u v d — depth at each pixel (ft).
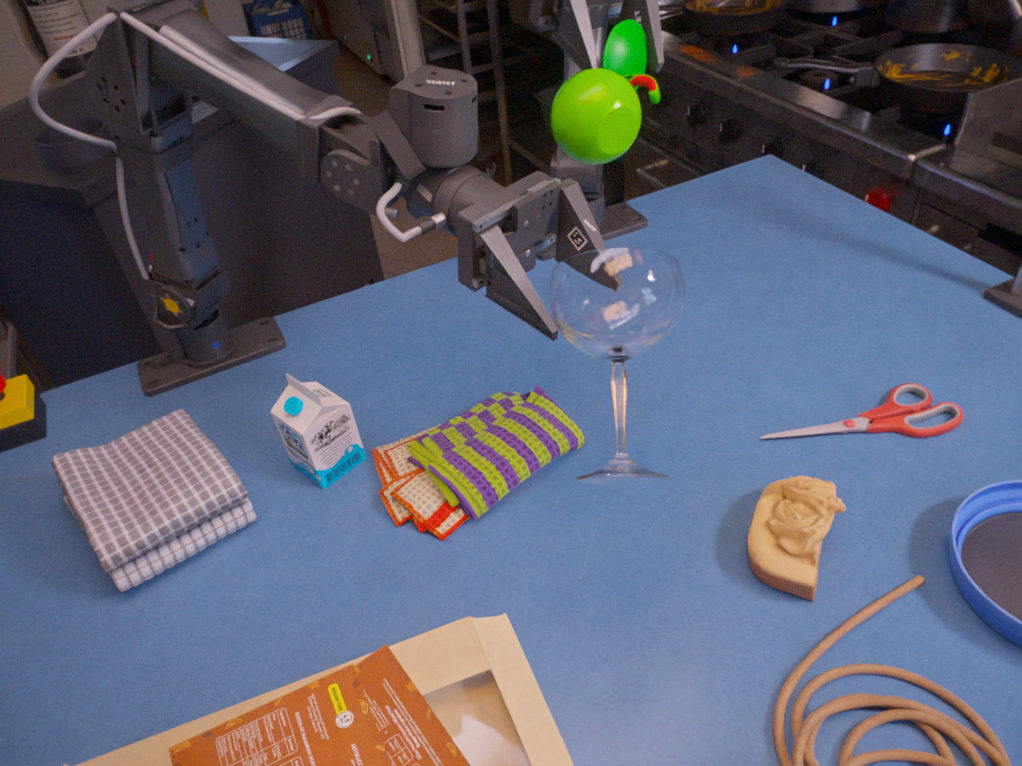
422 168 2.154
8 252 6.175
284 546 2.546
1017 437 2.604
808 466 2.594
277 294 7.282
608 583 2.319
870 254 3.519
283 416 2.617
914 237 3.591
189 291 2.992
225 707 2.132
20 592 2.505
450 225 2.217
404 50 11.143
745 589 2.259
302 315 3.581
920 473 2.526
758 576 2.264
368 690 1.886
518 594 2.320
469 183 2.166
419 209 2.299
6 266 6.327
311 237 7.571
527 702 1.999
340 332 3.448
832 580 2.254
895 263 3.446
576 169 3.524
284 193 7.090
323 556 2.499
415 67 11.342
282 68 6.770
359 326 3.469
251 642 2.281
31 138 6.026
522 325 3.357
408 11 10.857
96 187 5.286
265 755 1.664
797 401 2.836
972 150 4.135
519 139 10.000
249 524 2.634
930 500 2.439
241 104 2.297
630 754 1.933
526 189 2.125
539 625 2.233
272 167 6.879
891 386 2.849
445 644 2.111
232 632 2.314
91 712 2.159
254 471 2.827
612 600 2.273
